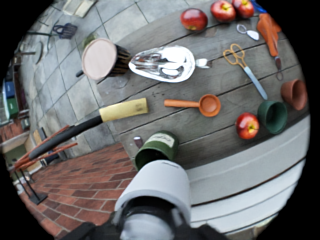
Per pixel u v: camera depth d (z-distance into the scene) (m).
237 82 0.360
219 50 0.351
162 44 0.393
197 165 0.433
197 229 0.095
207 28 0.348
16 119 2.014
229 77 0.364
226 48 0.342
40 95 1.881
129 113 0.445
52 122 1.908
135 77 0.445
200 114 0.418
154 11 1.098
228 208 0.277
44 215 0.411
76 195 0.595
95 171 0.898
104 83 0.481
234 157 0.337
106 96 0.492
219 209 0.292
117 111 0.444
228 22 0.289
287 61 0.273
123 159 0.929
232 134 0.403
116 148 1.356
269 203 0.203
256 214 0.203
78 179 0.849
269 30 0.240
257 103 0.355
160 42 0.393
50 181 1.049
